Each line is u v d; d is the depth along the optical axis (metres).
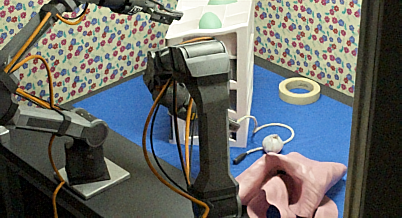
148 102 2.239
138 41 2.355
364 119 1.147
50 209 3.052
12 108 1.651
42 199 3.107
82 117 1.843
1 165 2.133
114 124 2.141
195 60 1.495
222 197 1.581
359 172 1.189
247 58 1.928
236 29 1.890
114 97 2.264
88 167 1.884
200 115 1.516
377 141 1.167
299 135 2.087
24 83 2.125
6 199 2.188
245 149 2.034
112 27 2.268
